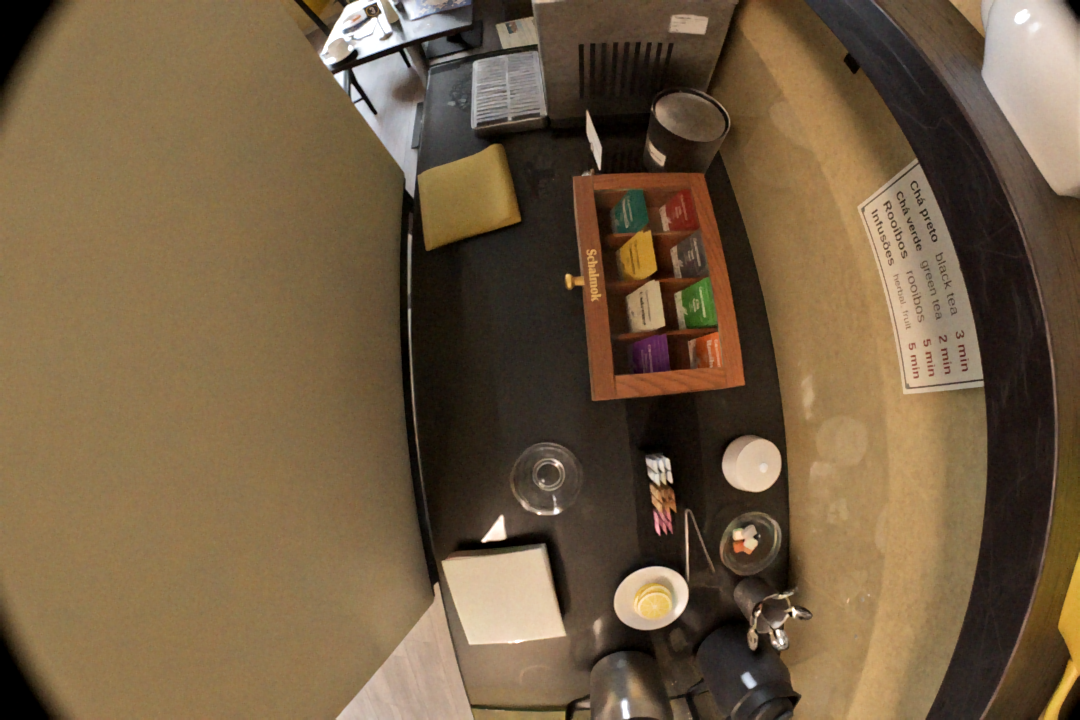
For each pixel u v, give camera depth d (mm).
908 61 54
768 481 436
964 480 170
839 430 372
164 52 94
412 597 461
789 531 490
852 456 344
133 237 125
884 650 216
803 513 452
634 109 554
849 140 264
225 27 146
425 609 487
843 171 292
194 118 157
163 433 152
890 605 233
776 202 450
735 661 369
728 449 478
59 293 66
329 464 356
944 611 153
